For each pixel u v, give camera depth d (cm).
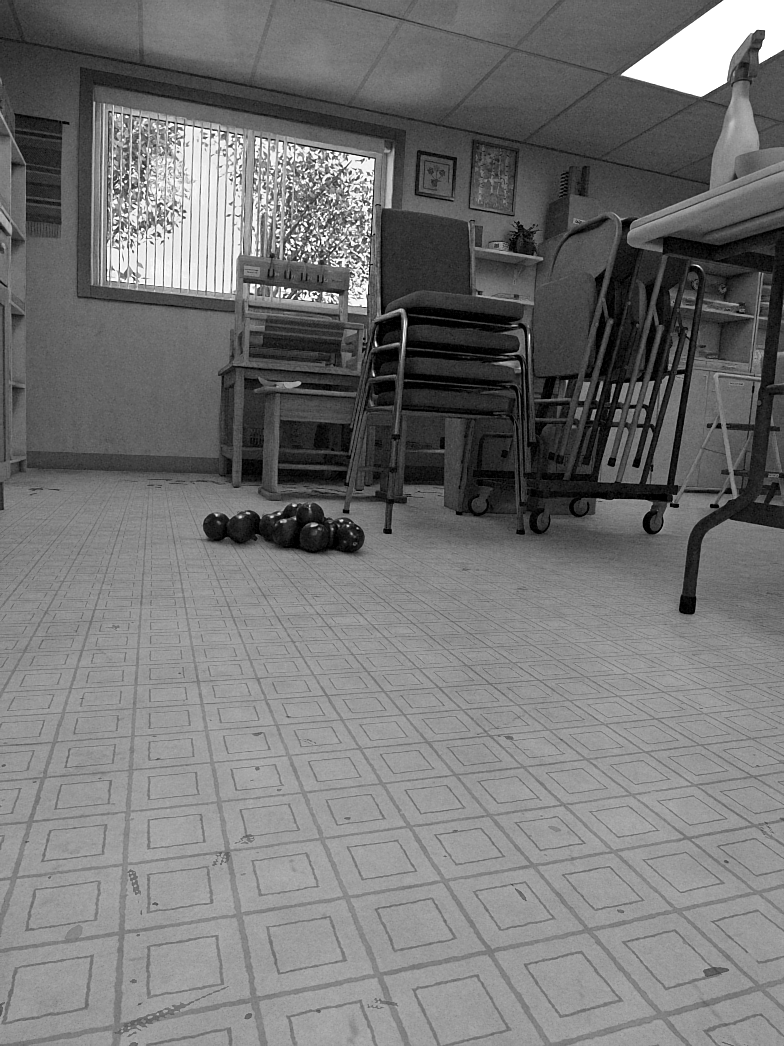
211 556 168.0
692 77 373.5
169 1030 36.4
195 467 434.0
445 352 227.6
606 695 89.7
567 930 45.8
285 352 410.5
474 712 81.9
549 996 40.1
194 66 392.1
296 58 378.1
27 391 398.4
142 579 139.9
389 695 85.7
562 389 437.1
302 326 352.4
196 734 71.9
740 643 117.3
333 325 356.1
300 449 400.4
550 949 44.0
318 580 148.3
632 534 254.3
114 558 159.0
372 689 87.4
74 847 51.6
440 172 456.8
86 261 397.3
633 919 47.2
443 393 223.7
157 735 71.1
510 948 43.9
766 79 369.6
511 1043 36.8
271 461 302.6
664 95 395.4
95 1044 35.2
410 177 452.0
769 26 322.5
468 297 217.5
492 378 226.4
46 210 387.5
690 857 54.8
